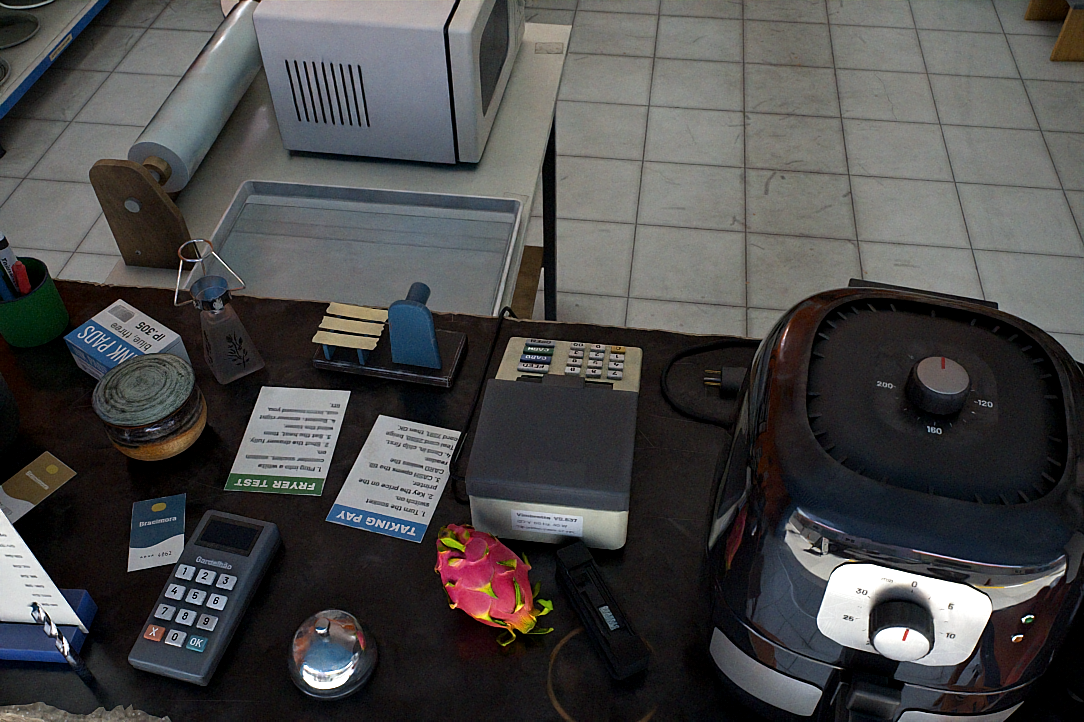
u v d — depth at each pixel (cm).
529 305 229.2
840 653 71.2
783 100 335.6
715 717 87.2
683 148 316.8
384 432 109.8
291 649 87.9
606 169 309.4
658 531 100.6
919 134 321.0
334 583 96.8
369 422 110.9
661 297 268.7
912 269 275.6
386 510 102.6
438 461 106.9
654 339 119.5
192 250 148.7
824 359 73.5
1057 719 86.8
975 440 67.4
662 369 115.5
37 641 90.4
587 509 93.6
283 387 114.7
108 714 87.9
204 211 161.0
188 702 88.6
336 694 87.7
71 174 310.2
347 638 87.6
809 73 347.5
